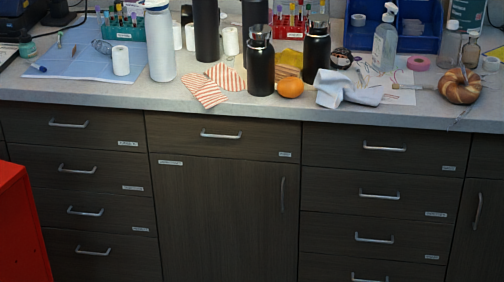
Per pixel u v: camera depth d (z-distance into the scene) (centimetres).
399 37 195.3
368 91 176.6
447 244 191.4
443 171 178.4
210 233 203.9
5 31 211.0
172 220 203.6
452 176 178.8
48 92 182.5
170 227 205.2
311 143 180.4
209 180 192.9
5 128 194.8
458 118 164.5
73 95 181.7
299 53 192.7
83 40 209.6
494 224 185.0
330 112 171.5
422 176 180.3
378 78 184.9
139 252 213.2
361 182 184.6
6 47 205.3
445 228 188.5
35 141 195.6
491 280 196.0
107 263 218.3
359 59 194.4
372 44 198.3
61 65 194.8
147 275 218.3
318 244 199.3
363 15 215.7
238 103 174.6
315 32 174.7
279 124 178.8
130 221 206.6
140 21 211.4
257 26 170.2
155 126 185.7
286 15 212.8
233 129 182.1
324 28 174.6
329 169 184.0
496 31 210.5
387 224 191.0
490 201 181.1
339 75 174.1
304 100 175.2
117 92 180.7
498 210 182.3
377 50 185.7
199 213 200.3
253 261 207.3
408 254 195.7
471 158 174.9
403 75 186.2
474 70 188.1
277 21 209.5
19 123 192.9
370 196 182.7
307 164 184.3
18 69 193.6
